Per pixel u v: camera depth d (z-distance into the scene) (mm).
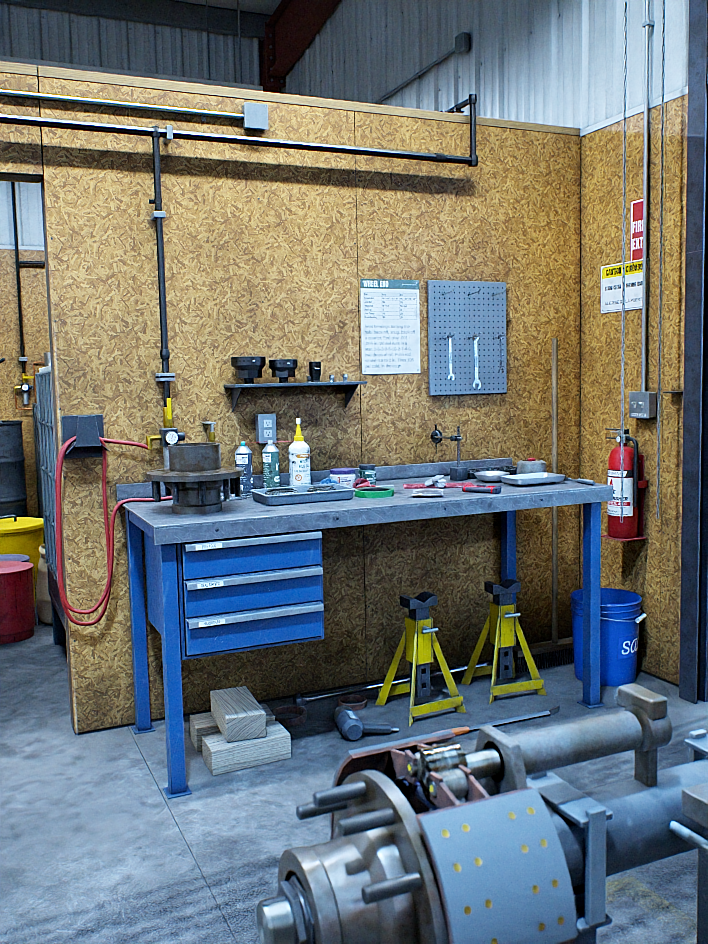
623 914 2175
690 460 3479
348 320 3685
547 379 4118
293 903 1147
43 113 3142
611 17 3878
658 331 3711
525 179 3981
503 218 3950
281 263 3547
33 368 7121
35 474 7220
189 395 3438
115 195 3265
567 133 4052
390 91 5810
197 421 3460
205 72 7519
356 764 1348
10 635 4603
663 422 3715
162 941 2112
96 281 3263
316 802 1221
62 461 3181
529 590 4175
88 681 3370
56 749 3243
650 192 3704
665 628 3778
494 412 4014
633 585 3946
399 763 1303
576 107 4127
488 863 1098
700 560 3531
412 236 3774
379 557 3835
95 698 3386
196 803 2803
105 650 3386
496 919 1077
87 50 7132
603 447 4073
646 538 3835
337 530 3743
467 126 3839
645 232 3707
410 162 3742
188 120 3351
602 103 3964
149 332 3356
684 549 3537
